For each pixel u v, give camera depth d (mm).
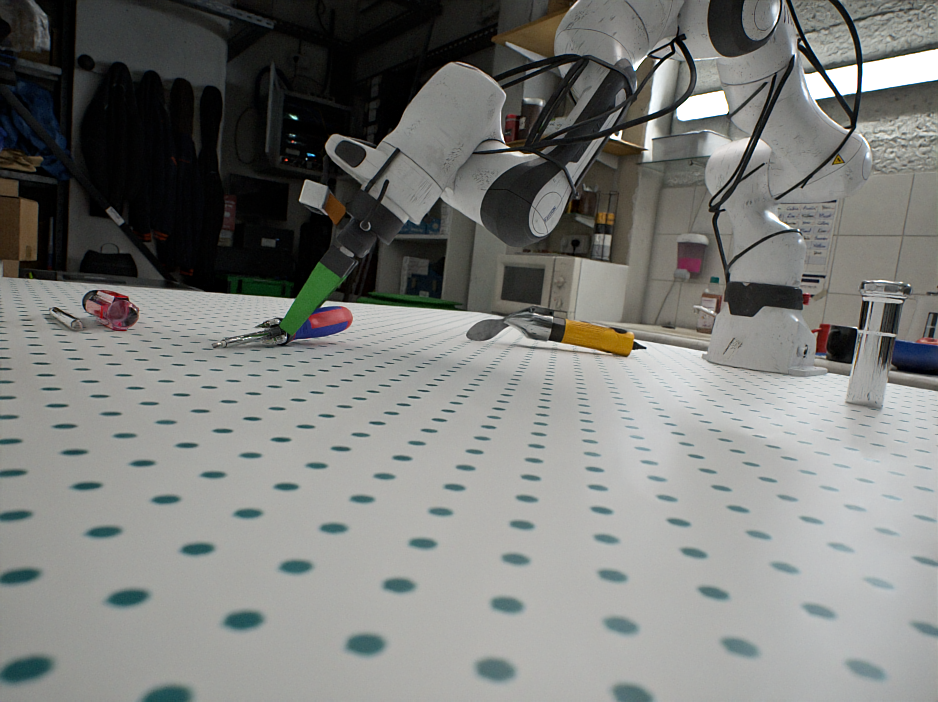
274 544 213
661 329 2581
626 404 571
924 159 2033
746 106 959
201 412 377
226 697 137
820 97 2258
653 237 2856
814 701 158
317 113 4725
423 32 4337
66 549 194
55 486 242
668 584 215
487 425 426
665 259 2802
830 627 198
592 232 2969
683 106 2668
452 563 213
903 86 2065
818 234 2277
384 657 157
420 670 154
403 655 159
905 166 2078
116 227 3842
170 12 3828
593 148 745
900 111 2091
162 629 159
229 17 3552
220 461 292
